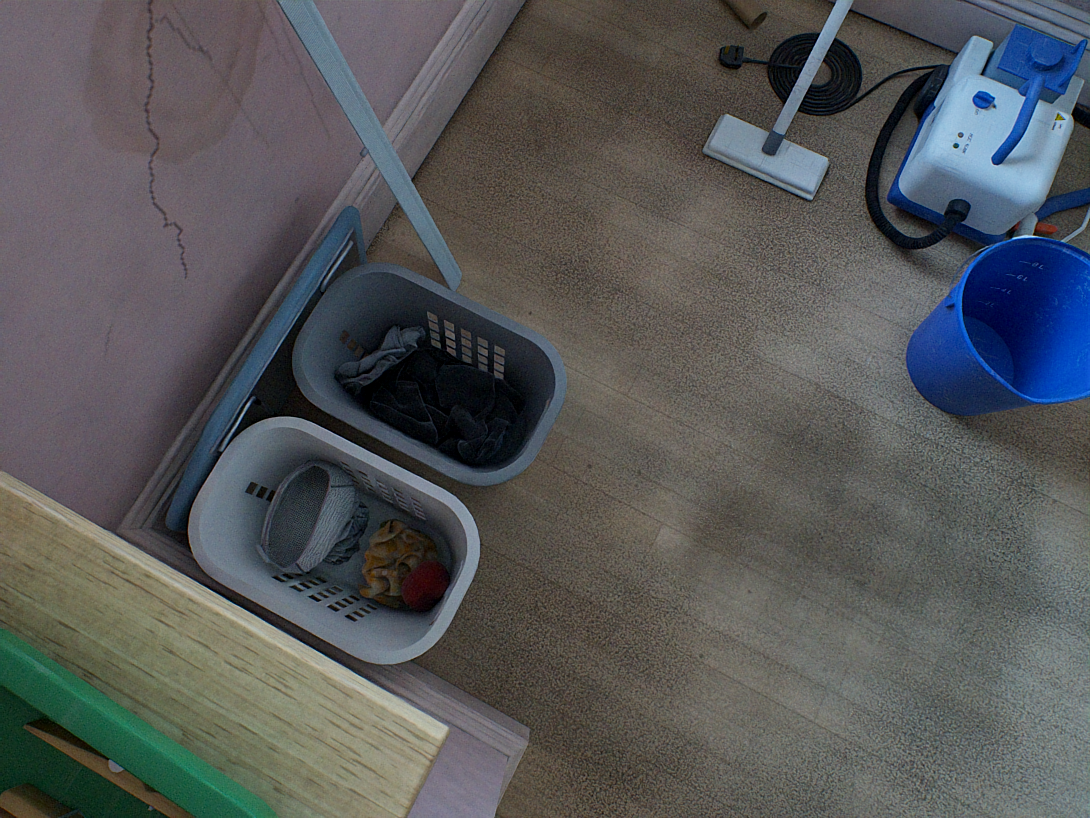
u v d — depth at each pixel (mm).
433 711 1110
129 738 209
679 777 1253
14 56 678
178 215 976
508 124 1576
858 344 1449
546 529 1359
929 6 1548
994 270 1309
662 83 1601
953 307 1225
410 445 1150
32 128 727
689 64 1613
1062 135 1332
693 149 1560
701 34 1633
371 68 1240
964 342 1185
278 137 1095
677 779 1253
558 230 1513
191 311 1097
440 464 1143
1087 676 1293
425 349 1324
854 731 1271
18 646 244
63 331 886
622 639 1310
